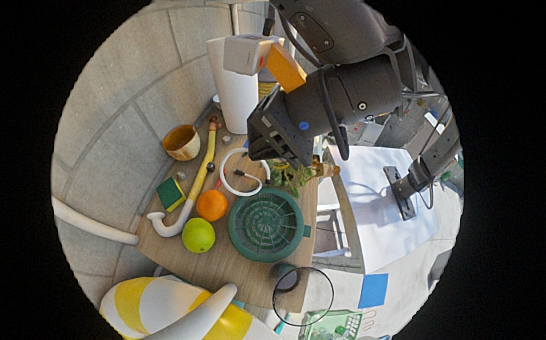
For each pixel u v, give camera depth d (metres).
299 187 0.330
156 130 0.299
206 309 0.101
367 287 0.709
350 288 0.733
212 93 0.499
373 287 0.691
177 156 0.323
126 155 0.229
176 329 0.052
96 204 0.165
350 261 0.276
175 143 0.370
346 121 0.098
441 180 1.124
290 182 0.338
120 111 0.186
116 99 0.163
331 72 0.080
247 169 0.362
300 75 0.094
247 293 0.215
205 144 0.417
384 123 1.153
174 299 0.141
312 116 0.105
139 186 0.282
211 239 0.230
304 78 0.098
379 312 0.552
